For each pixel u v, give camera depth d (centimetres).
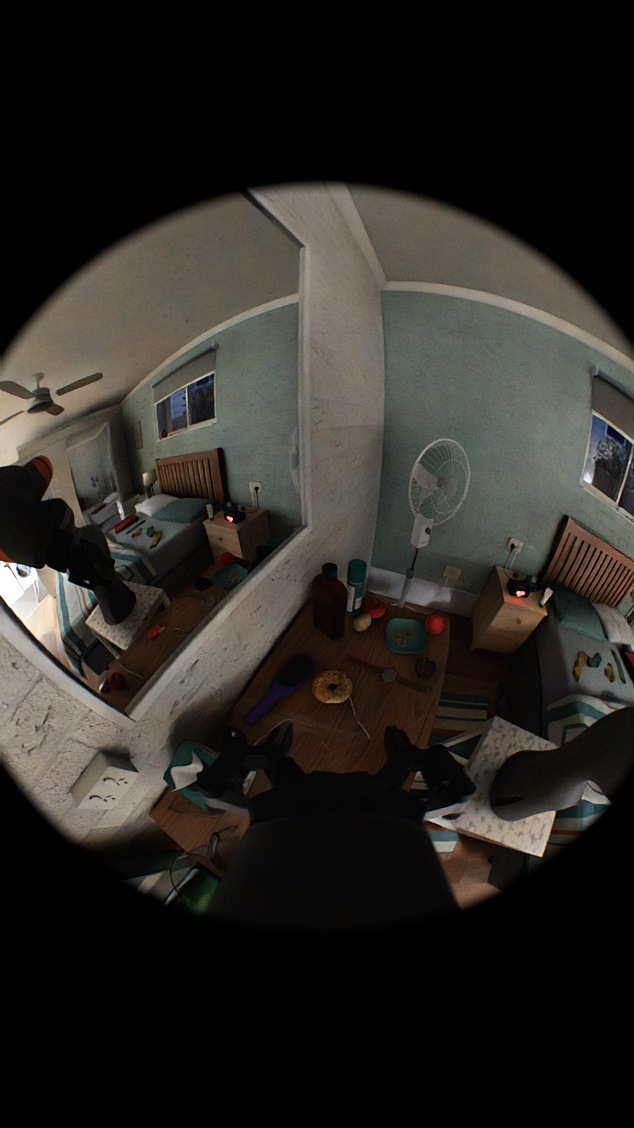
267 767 9.6
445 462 72.9
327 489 64.6
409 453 117.9
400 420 108.4
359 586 58.3
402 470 126.0
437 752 8.5
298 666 49.2
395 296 51.9
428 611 167.9
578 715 25.4
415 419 104.0
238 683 44.6
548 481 76.4
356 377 60.7
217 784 5.5
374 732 36.7
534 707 60.2
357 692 45.4
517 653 118.9
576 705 29.7
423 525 100.1
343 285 28.2
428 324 59.2
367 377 70.4
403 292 47.6
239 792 5.8
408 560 158.2
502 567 121.8
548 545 94.8
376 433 102.2
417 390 92.4
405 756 9.0
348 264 22.2
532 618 91.0
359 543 120.7
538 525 94.4
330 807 5.1
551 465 70.0
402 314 60.6
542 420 59.0
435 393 88.6
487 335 45.6
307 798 5.3
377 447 110.6
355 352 53.5
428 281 32.9
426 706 40.1
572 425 45.2
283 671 48.2
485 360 58.3
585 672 40.8
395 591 177.1
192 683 30.5
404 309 57.3
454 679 116.2
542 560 102.1
